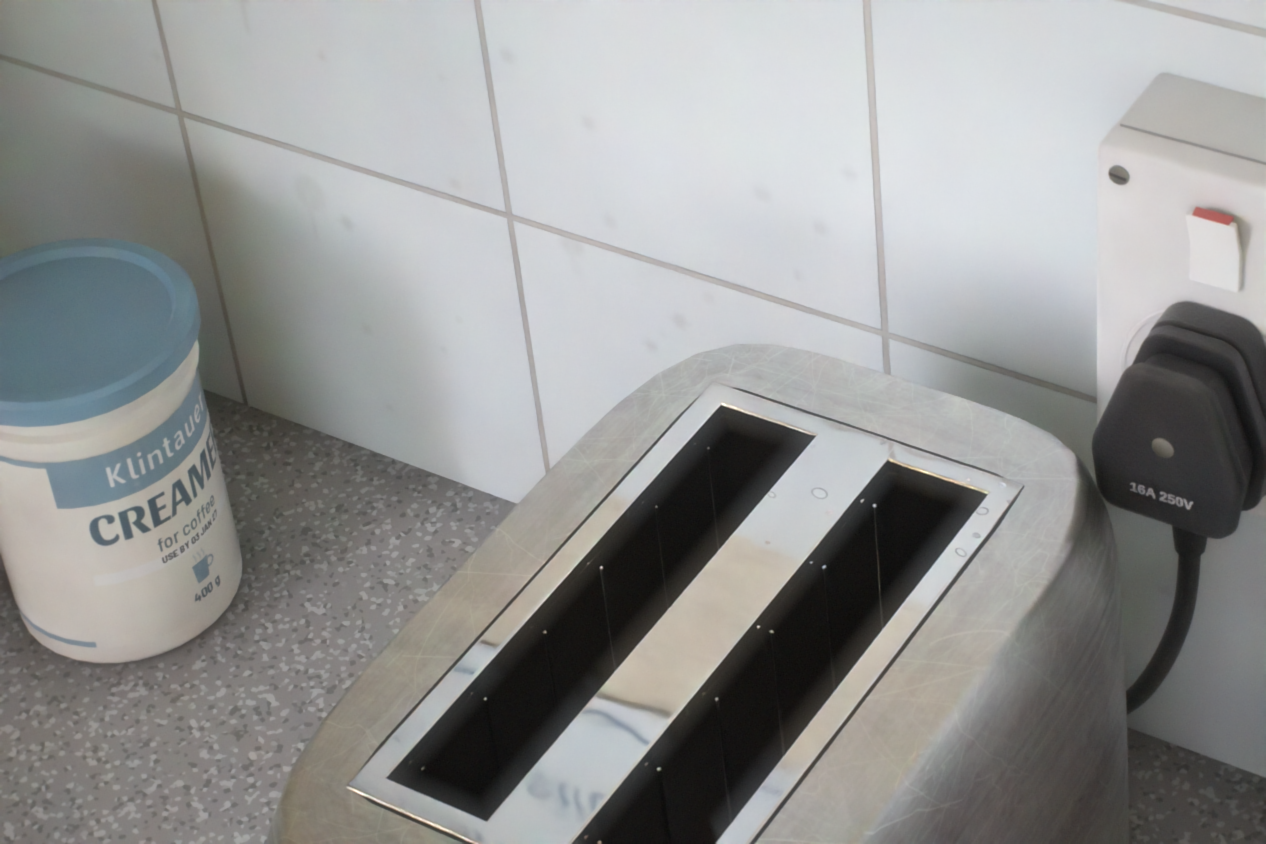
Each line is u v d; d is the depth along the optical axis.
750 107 0.977
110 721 1.101
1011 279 0.959
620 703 0.814
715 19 0.963
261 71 1.102
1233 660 1.005
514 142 1.049
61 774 1.083
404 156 1.086
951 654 0.818
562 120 1.030
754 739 0.855
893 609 0.914
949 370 0.998
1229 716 1.022
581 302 1.080
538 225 1.068
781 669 0.857
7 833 1.064
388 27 1.050
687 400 0.908
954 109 0.930
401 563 1.151
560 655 0.864
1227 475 0.853
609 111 1.014
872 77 0.941
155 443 1.069
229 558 1.130
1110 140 0.854
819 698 0.886
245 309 1.194
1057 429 0.986
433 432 1.174
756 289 1.026
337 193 1.120
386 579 1.145
